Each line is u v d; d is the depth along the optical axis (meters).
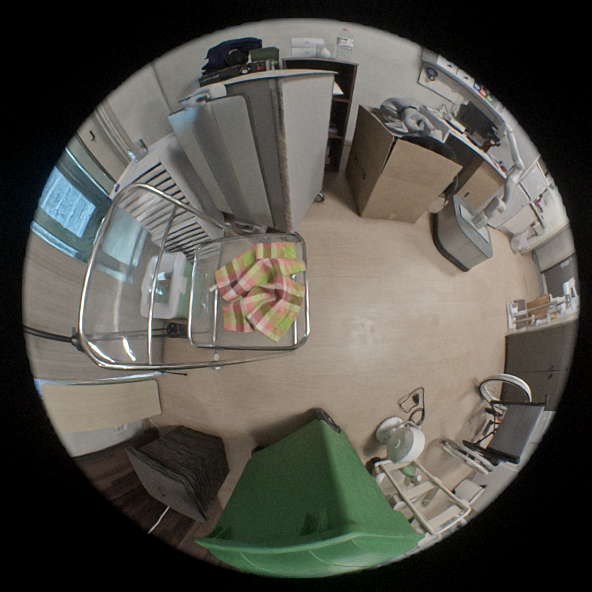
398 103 0.386
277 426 0.782
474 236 0.716
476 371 0.800
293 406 0.810
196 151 0.372
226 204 0.674
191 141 0.325
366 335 0.890
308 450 0.451
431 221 1.068
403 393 0.809
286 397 0.822
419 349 0.864
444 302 0.924
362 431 0.766
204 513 0.231
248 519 0.168
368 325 0.901
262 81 0.171
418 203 0.835
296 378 0.845
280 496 0.258
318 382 0.839
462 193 0.956
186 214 0.624
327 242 1.007
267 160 0.469
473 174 0.682
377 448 0.730
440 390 0.796
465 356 0.835
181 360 0.856
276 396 0.823
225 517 0.172
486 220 0.609
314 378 0.844
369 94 0.635
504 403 0.403
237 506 0.234
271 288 0.436
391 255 0.992
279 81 0.169
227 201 0.620
